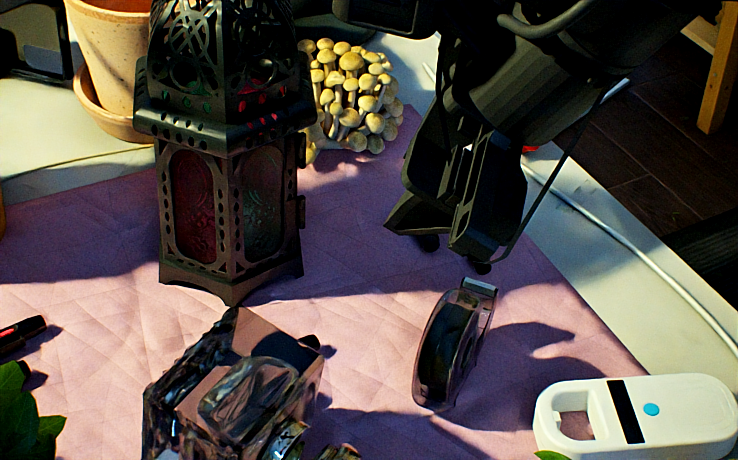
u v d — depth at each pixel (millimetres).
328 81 951
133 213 909
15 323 794
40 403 758
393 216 587
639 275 879
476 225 500
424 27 501
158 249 878
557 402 761
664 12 464
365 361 801
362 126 968
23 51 1035
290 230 835
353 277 864
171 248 831
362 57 956
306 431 676
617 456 726
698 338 830
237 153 745
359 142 951
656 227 2321
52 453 627
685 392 760
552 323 836
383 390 781
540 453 703
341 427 755
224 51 714
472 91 527
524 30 476
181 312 829
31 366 782
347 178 954
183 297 840
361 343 813
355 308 840
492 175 519
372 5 500
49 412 753
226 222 793
